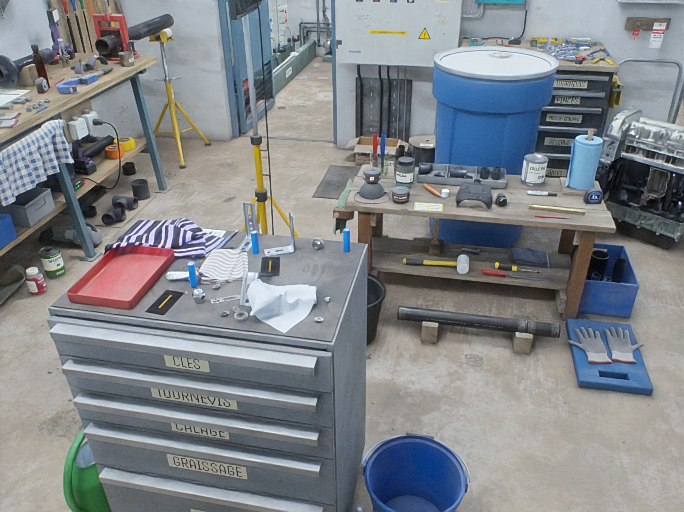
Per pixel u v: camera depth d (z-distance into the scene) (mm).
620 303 2746
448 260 2951
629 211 3347
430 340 2640
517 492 1983
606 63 3425
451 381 2435
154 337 1359
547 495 1973
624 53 3911
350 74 4350
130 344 1347
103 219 3591
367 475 1773
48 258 3042
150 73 4667
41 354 2601
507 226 3208
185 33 4444
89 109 3137
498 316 2804
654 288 2989
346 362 1492
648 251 3295
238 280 1500
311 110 5481
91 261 3253
